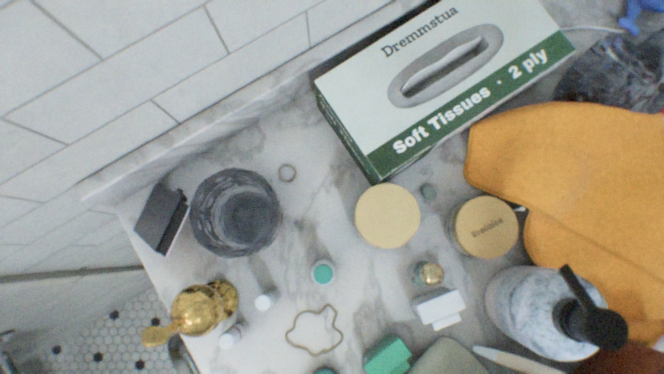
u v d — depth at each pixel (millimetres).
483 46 445
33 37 244
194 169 489
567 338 335
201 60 358
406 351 413
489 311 447
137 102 362
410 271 425
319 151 491
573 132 438
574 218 461
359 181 485
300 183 485
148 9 274
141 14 274
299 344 459
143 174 450
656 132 434
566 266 304
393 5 452
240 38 361
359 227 410
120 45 289
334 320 462
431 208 479
